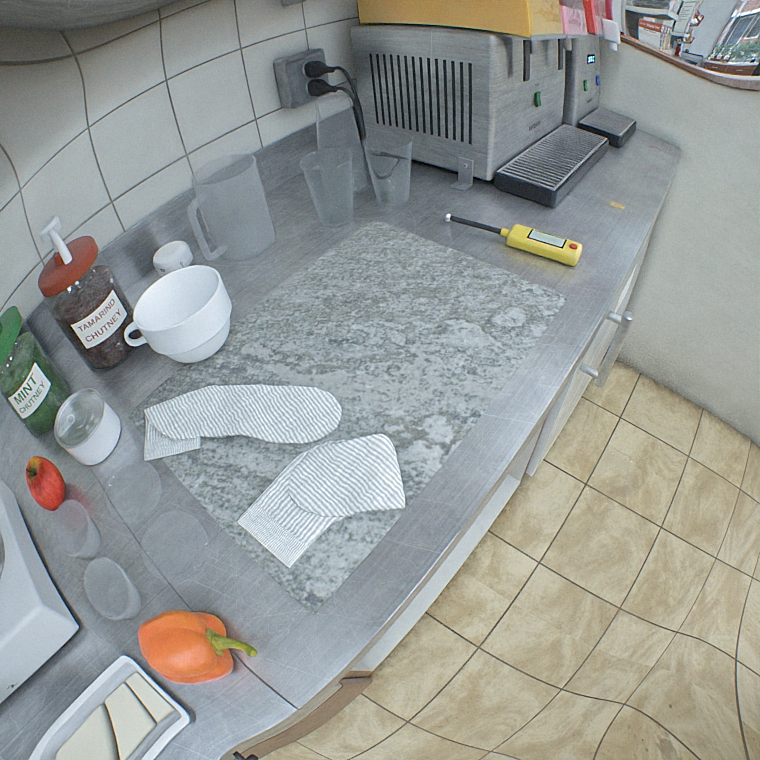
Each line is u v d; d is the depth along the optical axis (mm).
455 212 702
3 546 278
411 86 686
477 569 1170
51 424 474
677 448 1326
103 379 533
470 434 441
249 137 712
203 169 674
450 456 428
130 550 378
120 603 337
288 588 353
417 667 1001
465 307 555
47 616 249
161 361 544
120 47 383
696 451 1304
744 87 595
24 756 227
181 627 273
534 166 725
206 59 549
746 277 983
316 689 293
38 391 440
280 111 731
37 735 232
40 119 345
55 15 269
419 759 759
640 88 867
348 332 543
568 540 1190
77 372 547
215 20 499
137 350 562
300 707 280
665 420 1404
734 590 885
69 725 228
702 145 838
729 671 734
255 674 302
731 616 825
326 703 570
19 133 331
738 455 1251
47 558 353
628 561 1114
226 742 231
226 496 415
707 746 659
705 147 834
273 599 349
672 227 1106
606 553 1144
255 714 270
